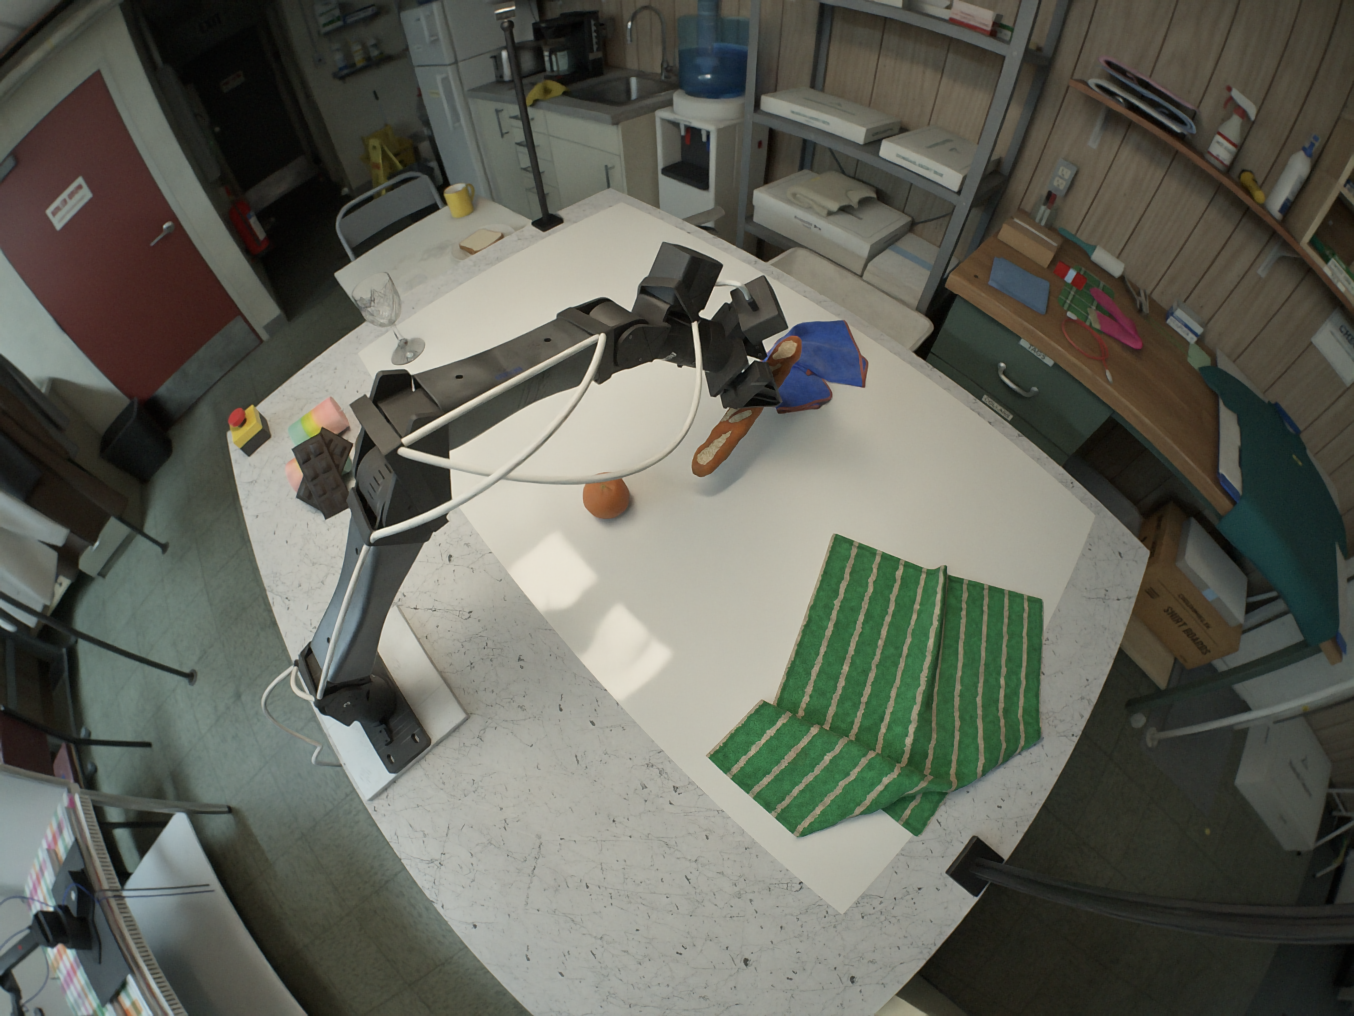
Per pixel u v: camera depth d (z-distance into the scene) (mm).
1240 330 776
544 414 755
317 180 3595
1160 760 1118
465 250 1226
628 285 912
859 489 684
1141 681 1281
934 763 489
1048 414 970
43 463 737
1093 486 1367
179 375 1842
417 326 879
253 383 2061
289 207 3321
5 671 692
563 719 539
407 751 492
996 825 455
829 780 485
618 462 709
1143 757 1143
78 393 1273
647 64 1709
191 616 1412
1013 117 961
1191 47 404
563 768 511
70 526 901
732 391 576
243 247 1971
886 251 1416
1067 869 1003
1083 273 979
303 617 589
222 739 1189
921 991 548
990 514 662
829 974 382
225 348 2026
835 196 1370
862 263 1407
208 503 1685
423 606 604
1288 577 521
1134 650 1159
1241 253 654
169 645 1338
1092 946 832
